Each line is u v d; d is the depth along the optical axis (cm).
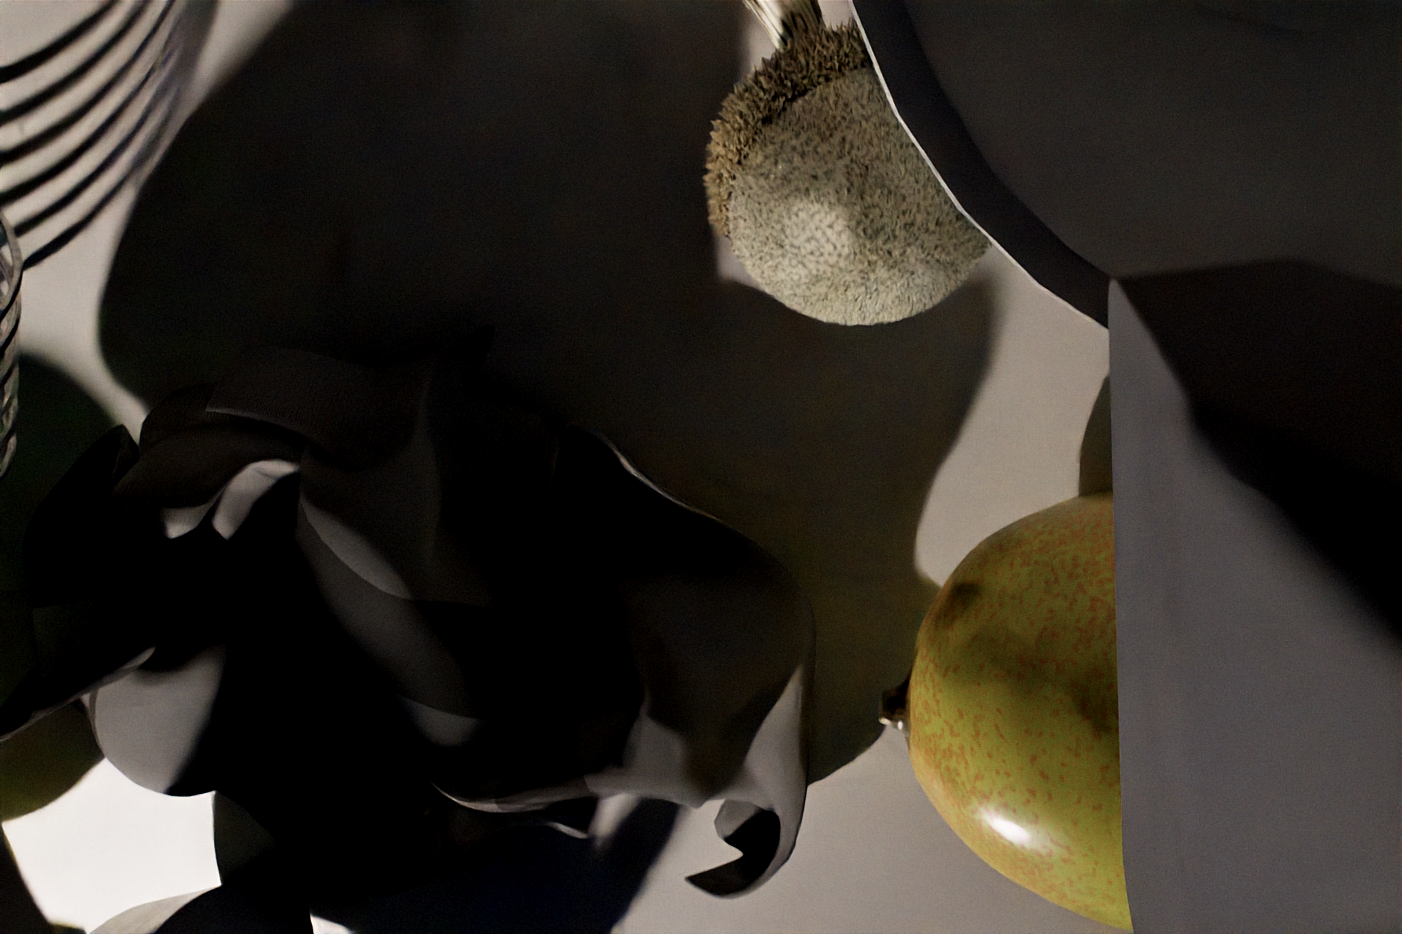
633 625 30.8
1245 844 9.7
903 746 34.6
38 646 29.6
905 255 23.8
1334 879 8.9
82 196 31.0
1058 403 29.3
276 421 28.4
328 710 33.1
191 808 40.3
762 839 35.5
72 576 32.0
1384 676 7.8
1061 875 25.8
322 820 35.3
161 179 30.4
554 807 37.1
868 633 33.1
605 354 30.7
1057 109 19.9
